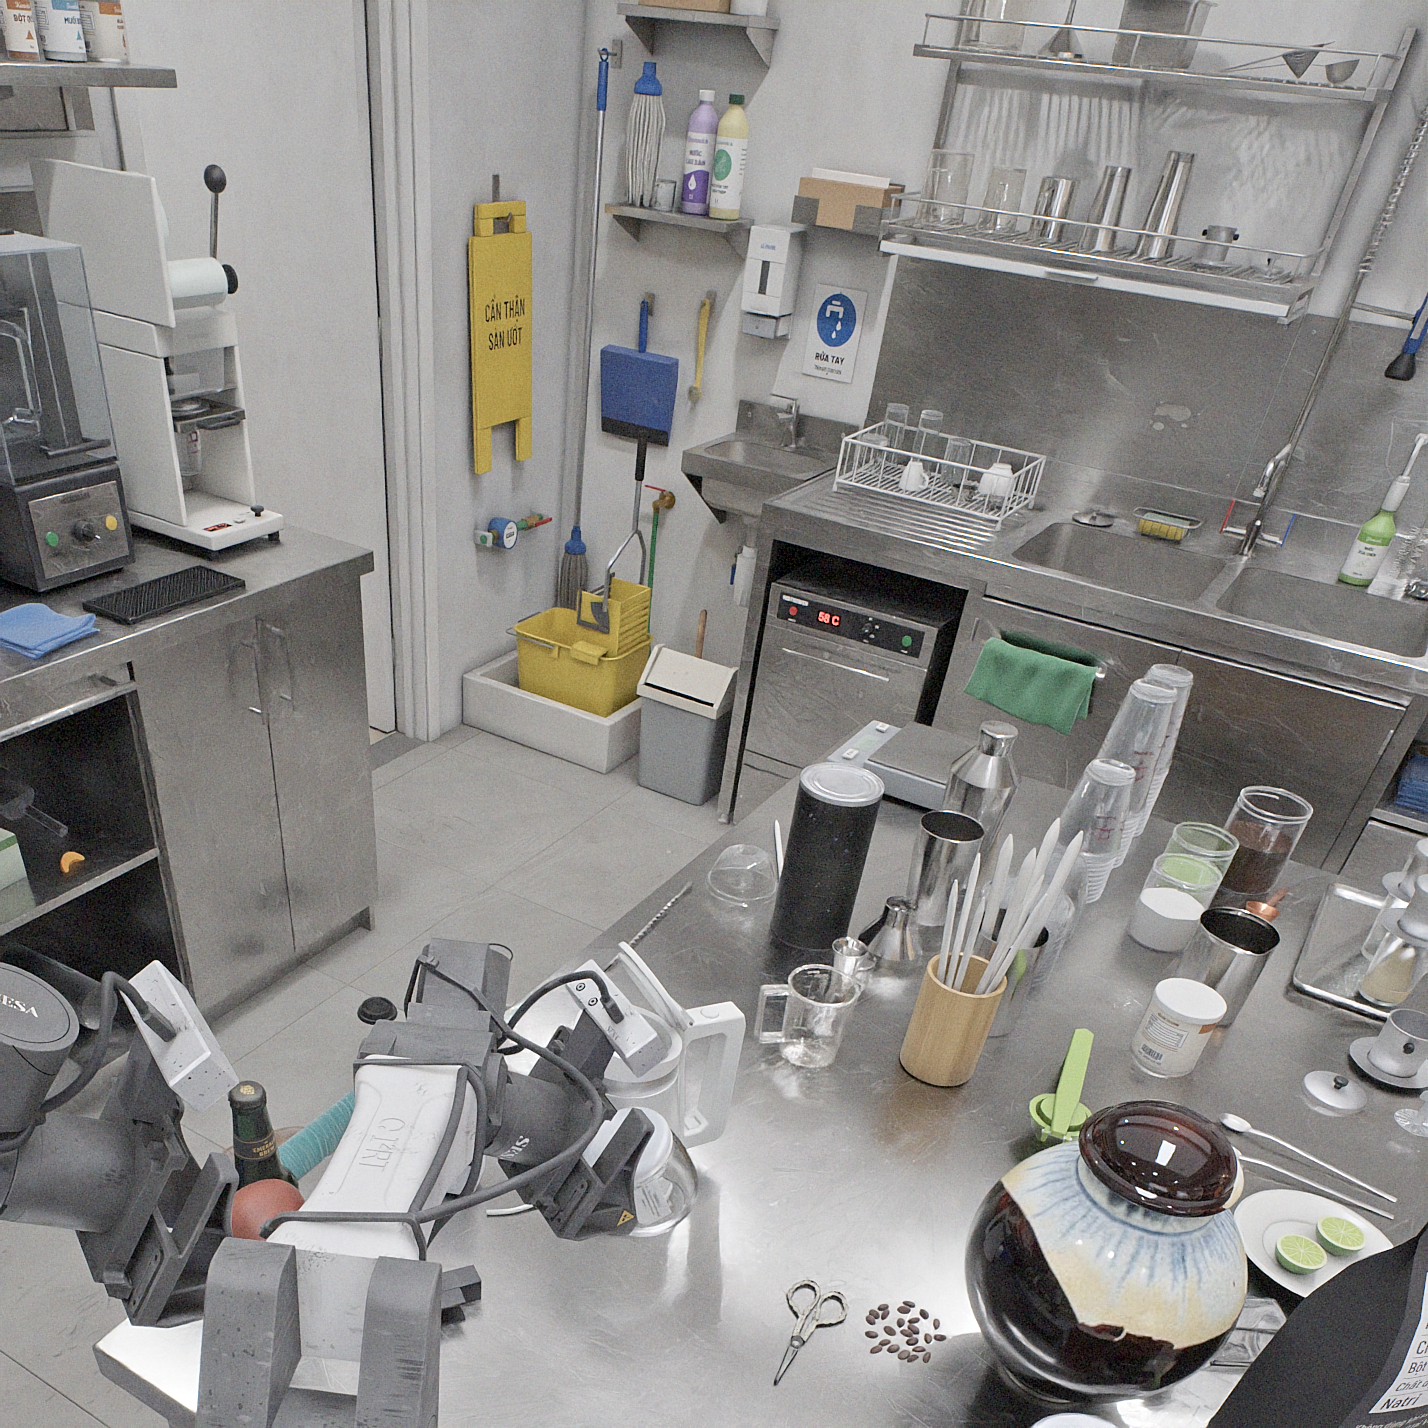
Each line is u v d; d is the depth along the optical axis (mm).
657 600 3970
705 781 3634
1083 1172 904
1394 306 2637
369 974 2940
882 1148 1256
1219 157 2657
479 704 3913
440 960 718
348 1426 485
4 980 527
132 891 2485
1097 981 1513
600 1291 1088
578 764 3833
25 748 2409
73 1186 580
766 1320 1077
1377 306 2608
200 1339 1019
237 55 2937
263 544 2412
